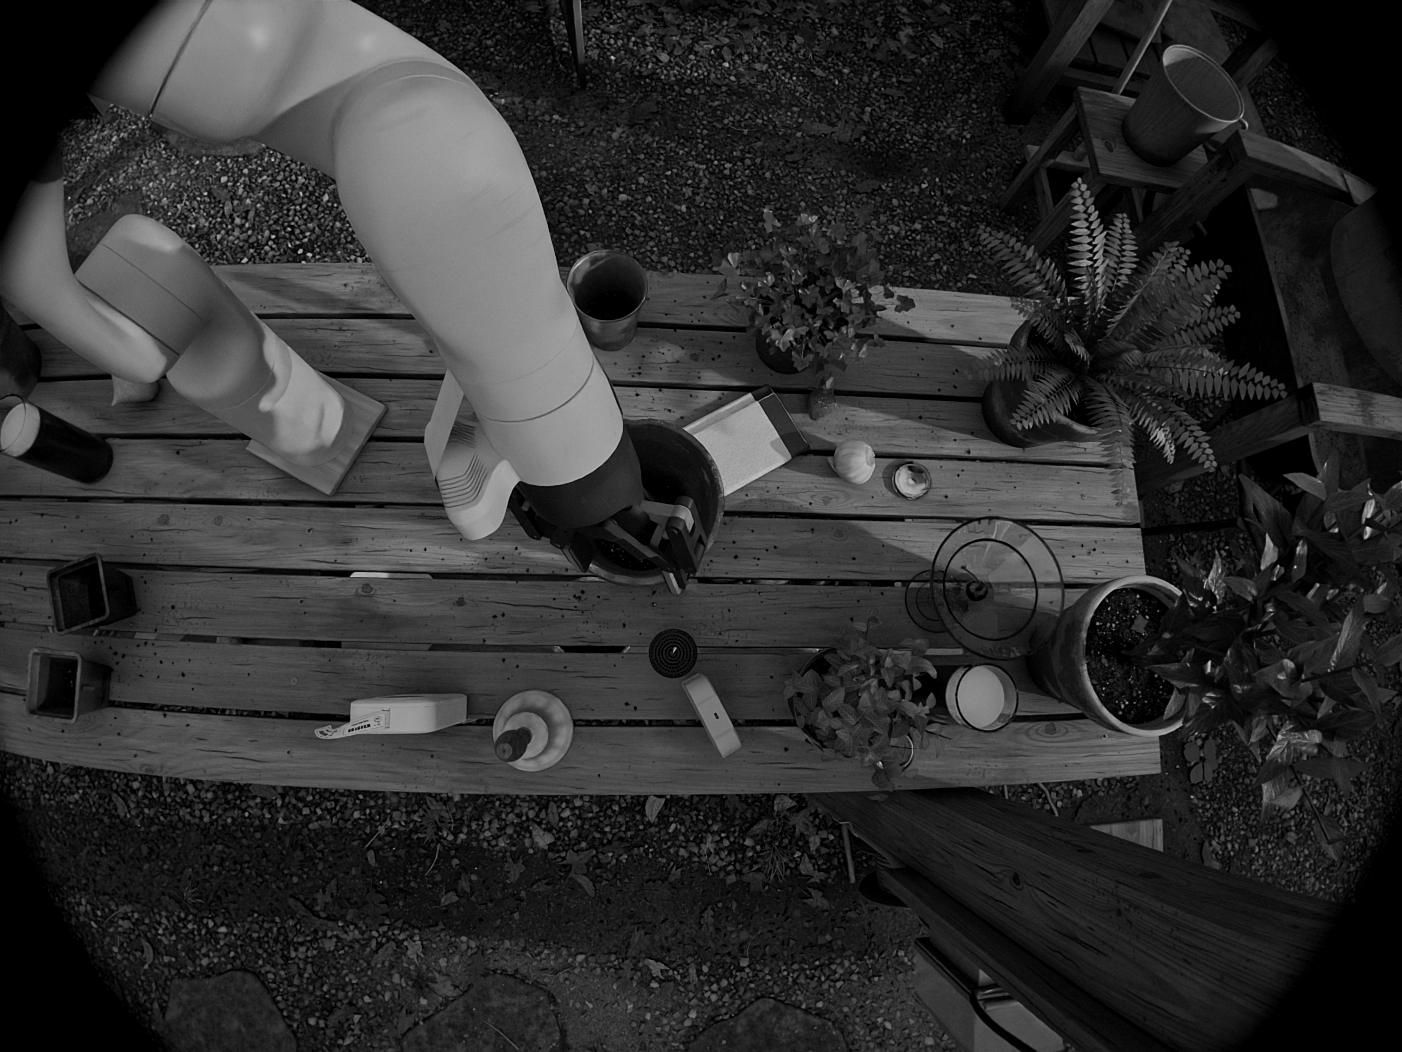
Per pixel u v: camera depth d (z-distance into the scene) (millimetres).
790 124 1814
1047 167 1621
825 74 1861
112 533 668
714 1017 1341
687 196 1728
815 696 557
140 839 1295
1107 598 628
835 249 676
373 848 1347
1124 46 1740
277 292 741
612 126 1758
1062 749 717
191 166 1630
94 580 636
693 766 679
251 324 485
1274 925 293
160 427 696
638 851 1399
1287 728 405
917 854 710
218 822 1324
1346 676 374
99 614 632
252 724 646
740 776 682
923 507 759
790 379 776
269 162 1648
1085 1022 374
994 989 506
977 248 1781
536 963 1331
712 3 1875
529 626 693
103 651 642
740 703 696
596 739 676
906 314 808
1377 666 406
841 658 588
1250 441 1126
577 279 694
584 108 1759
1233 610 470
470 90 223
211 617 662
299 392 586
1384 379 1310
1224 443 1189
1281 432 1057
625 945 1356
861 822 899
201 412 704
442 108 206
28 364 665
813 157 1792
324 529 693
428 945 1320
